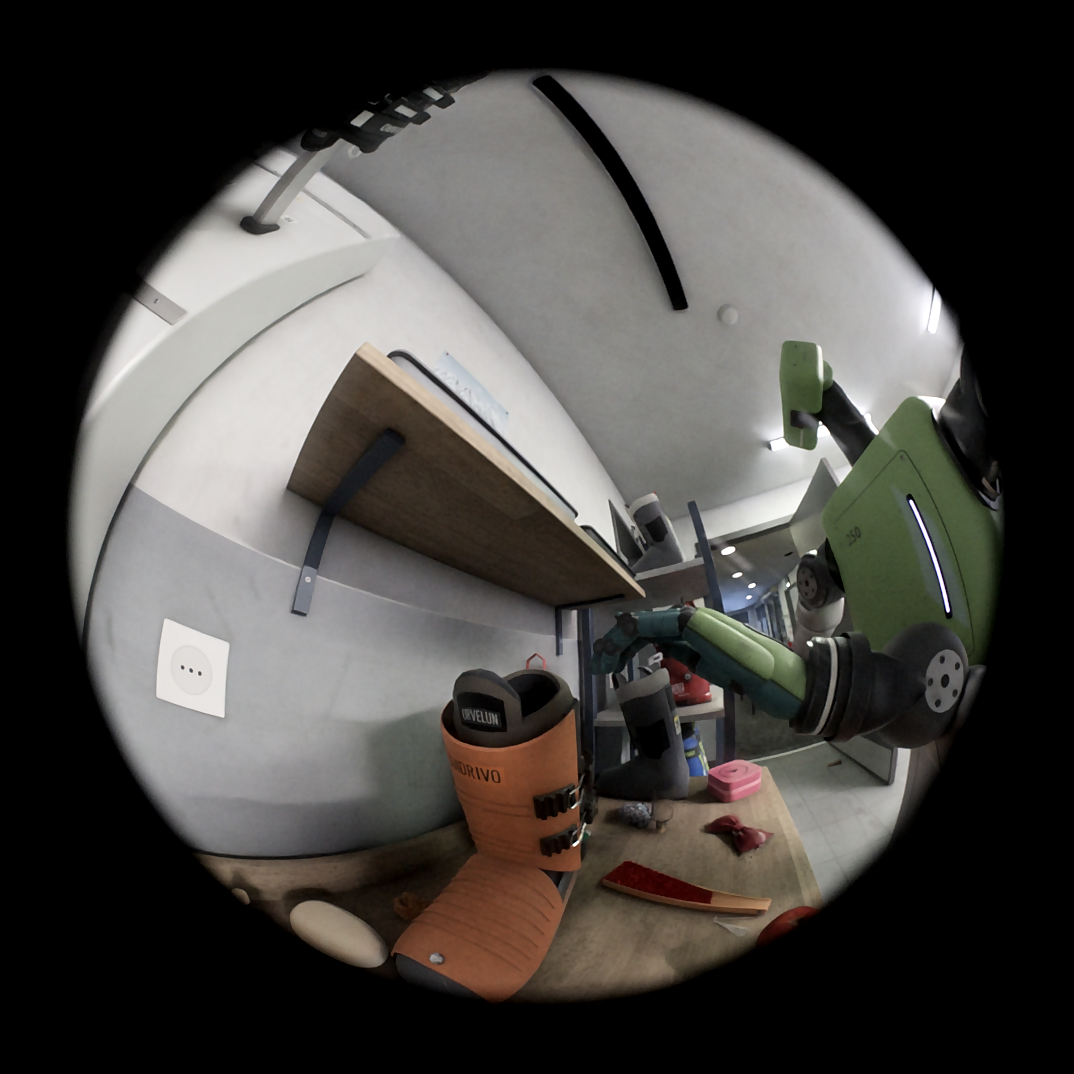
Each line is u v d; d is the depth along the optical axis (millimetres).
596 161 275
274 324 200
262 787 96
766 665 94
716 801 276
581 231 565
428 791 264
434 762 298
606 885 138
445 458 226
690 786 371
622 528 1934
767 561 3883
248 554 184
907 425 70
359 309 357
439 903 70
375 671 288
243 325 124
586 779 186
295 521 246
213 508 150
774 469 1722
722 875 93
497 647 507
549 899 85
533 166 312
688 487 2056
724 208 318
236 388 167
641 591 671
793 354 203
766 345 842
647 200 395
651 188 342
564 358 1136
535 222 536
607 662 166
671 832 229
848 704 51
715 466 1789
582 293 823
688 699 642
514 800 139
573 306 883
